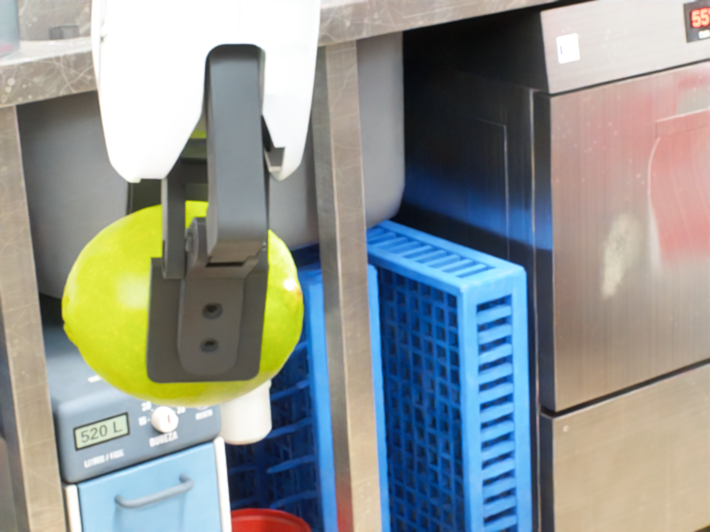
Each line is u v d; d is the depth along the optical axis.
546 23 2.108
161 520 1.954
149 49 0.425
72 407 1.855
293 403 2.434
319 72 1.950
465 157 2.290
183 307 0.475
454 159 2.311
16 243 1.771
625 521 2.393
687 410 2.410
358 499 2.112
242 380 0.502
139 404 1.898
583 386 2.277
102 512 1.907
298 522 2.294
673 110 2.249
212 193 0.431
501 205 2.251
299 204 2.033
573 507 2.328
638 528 2.411
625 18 2.176
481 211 2.289
